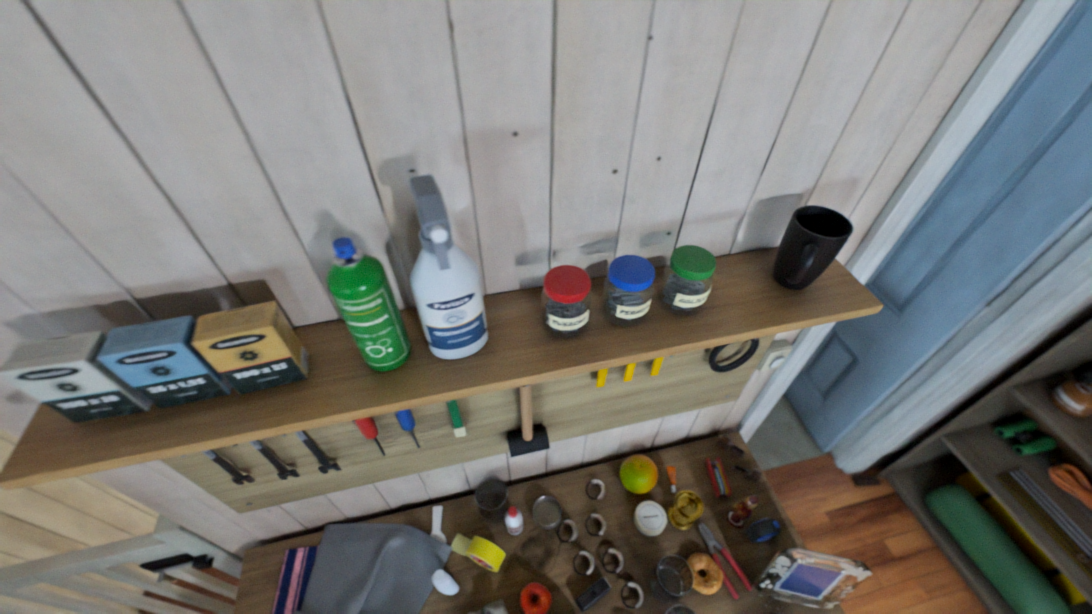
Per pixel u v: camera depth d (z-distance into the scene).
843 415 2.056
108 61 0.397
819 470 2.176
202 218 0.519
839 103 0.615
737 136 0.614
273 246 0.567
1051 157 1.201
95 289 0.551
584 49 0.485
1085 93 1.128
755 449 2.246
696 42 0.508
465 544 1.151
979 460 1.753
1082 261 1.198
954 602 1.812
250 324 0.527
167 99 0.428
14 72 0.387
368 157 0.514
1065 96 1.162
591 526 1.184
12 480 0.513
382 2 0.414
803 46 0.543
